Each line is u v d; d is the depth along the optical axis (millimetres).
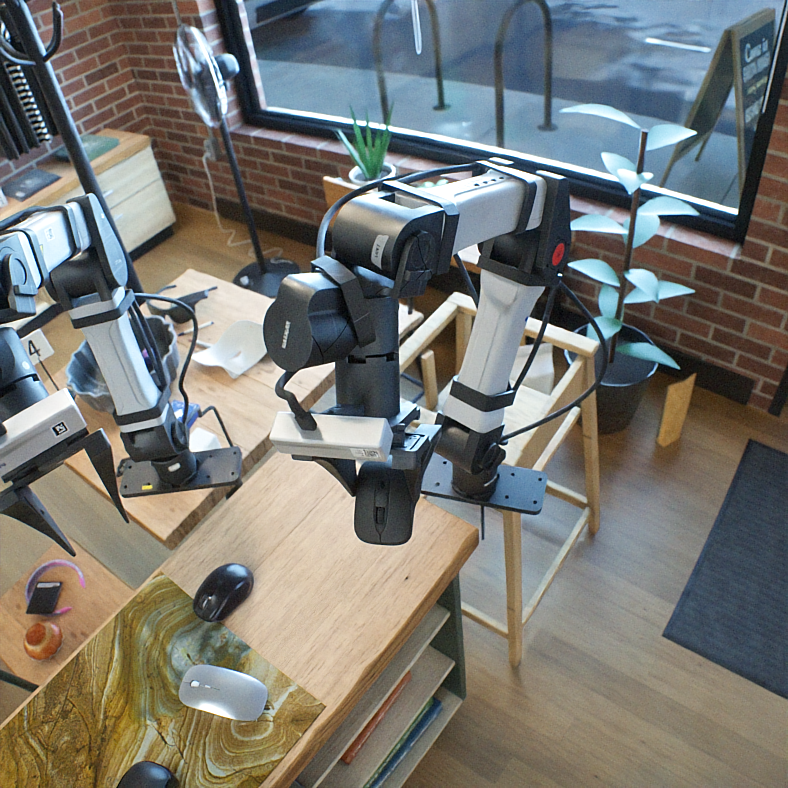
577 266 1795
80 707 720
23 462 427
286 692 720
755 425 2010
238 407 1301
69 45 2745
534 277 694
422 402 2268
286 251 3077
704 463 1934
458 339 1529
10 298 484
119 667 757
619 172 1443
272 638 774
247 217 2668
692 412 2086
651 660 1525
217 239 3250
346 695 713
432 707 1374
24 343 1250
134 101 3162
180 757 670
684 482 1895
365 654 748
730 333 1952
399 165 2403
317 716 696
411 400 2084
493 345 738
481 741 1443
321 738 696
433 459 936
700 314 1985
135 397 818
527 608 1539
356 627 775
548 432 1265
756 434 1983
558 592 1701
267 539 882
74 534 2016
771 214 1620
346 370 541
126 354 786
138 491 953
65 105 1452
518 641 1504
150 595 831
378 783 1273
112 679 746
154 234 3171
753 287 1798
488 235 605
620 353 1992
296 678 734
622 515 1846
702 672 1479
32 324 2853
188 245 3248
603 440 2053
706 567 1678
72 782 654
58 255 620
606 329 1765
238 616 801
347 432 470
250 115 2879
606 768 1354
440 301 2660
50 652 1204
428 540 853
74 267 712
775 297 1768
